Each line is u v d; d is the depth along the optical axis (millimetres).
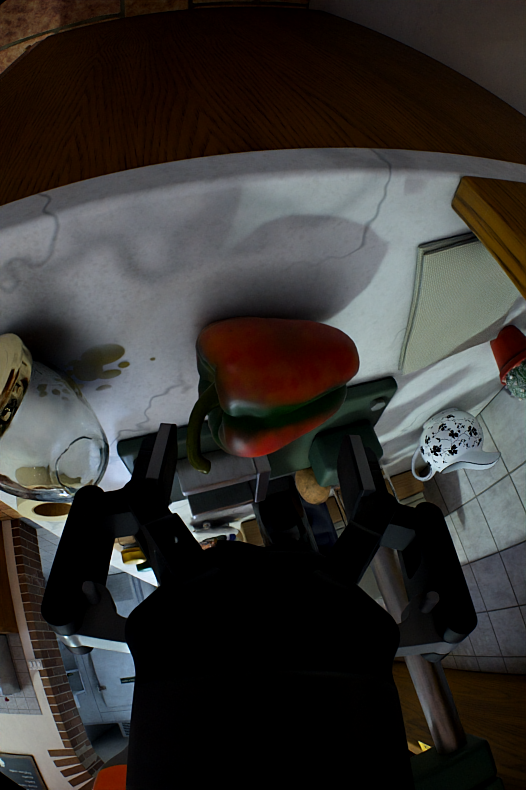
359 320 282
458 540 690
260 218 185
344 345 221
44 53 384
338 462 199
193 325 234
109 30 447
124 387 261
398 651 112
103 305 197
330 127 223
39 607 2475
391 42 461
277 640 104
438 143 234
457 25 364
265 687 70
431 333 308
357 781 53
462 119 276
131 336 224
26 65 349
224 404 199
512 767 246
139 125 211
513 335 355
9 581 2405
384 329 302
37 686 2020
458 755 232
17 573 2449
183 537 125
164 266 191
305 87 266
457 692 583
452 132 252
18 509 325
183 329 234
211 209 172
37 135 209
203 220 176
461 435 475
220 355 194
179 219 171
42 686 2030
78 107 234
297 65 306
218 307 228
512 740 308
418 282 256
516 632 529
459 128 261
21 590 2388
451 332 317
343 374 219
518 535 524
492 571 594
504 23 294
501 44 319
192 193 162
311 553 133
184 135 204
